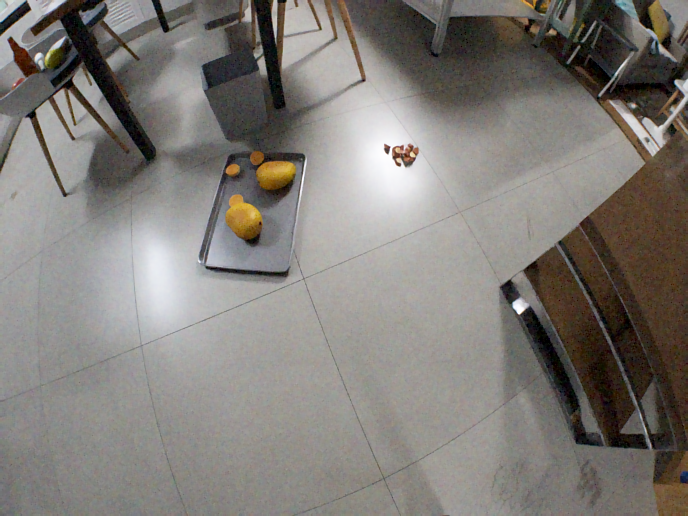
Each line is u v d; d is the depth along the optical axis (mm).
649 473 559
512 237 958
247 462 664
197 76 1323
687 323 375
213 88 868
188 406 715
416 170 1061
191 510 587
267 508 613
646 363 600
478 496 624
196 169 1053
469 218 983
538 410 718
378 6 1686
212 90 872
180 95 1259
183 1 1595
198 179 1032
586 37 1328
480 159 1100
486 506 609
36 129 744
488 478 645
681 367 337
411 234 952
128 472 606
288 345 803
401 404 742
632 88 1641
